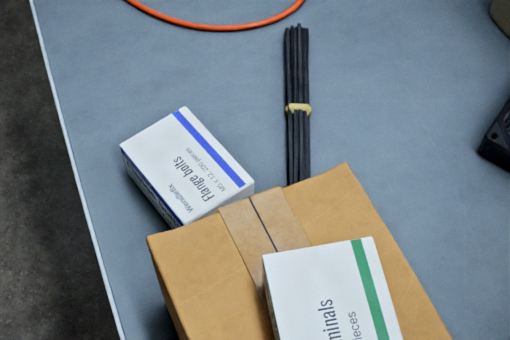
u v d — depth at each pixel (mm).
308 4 697
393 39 668
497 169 589
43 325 1391
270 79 651
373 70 650
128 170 599
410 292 422
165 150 564
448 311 530
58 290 1426
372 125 619
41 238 1488
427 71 646
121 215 590
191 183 548
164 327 540
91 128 637
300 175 584
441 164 595
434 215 571
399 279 427
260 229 450
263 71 657
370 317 380
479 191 579
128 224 586
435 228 565
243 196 554
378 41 667
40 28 706
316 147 611
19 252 1475
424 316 414
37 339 1377
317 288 390
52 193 1541
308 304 386
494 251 552
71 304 1409
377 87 640
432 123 616
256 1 704
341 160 603
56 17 712
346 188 461
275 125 625
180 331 442
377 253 400
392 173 593
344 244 402
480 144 589
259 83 650
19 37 1786
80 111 648
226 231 451
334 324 379
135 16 704
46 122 1639
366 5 693
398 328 375
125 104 648
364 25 679
